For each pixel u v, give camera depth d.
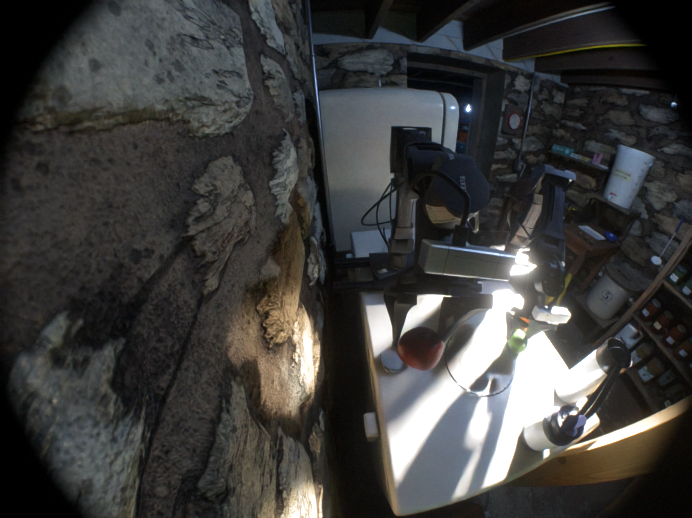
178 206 0.121
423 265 0.167
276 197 0.341
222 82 0.137
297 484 0.209
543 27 0.609
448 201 0.167
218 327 0.158
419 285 0.206
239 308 0.199
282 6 0.315
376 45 1.097
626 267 0.965
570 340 1.169
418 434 0.343
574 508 0.356
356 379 1.234
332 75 1.223
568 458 0.252
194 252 0.132
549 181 0.380
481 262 0.156
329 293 1.193
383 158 0.913
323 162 0.858
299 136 0.637
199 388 0.117
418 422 0.363
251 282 0.235
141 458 0.053
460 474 0.263
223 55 0.129
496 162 1.702
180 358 0.107
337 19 0.944
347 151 0.882
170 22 0.062
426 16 0.824
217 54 0.120
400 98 0.753
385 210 1.086
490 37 0.782
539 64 1.005
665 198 0.563
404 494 0.252
